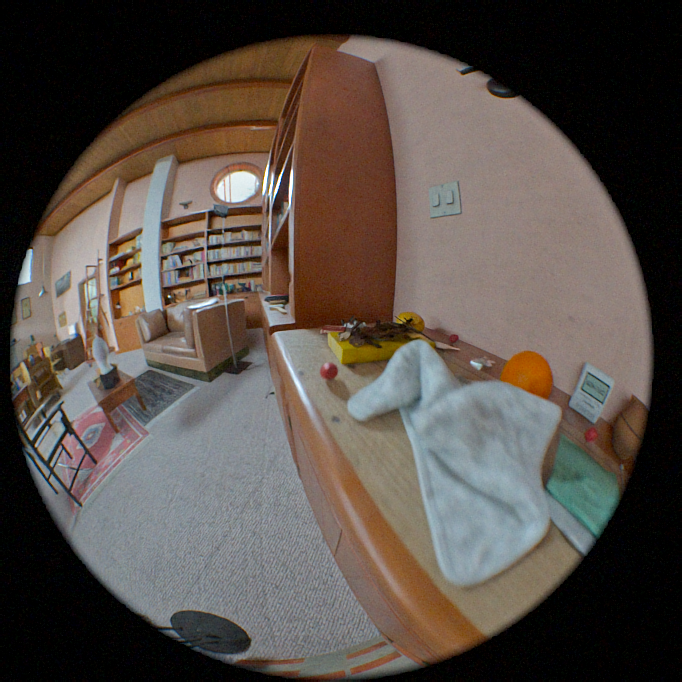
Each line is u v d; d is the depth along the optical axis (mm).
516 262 231
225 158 1990
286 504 660
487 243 284
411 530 70
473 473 84
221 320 1674
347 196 448
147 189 1430
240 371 1836
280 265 1240
